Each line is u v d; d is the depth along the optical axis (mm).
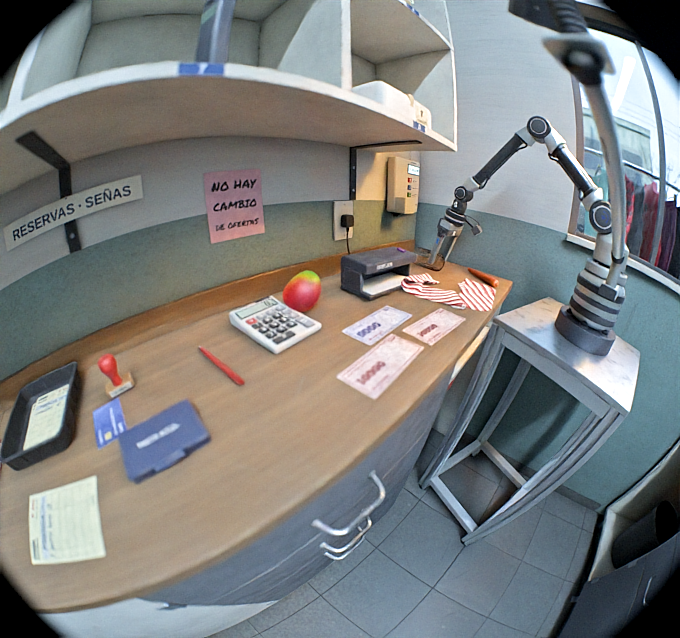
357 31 310
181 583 116
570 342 405
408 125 349
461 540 685
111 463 183
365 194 707
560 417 715
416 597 505
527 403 829
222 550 138
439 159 766
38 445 129
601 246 316
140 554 108
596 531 450
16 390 187
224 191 428
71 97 56
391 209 777
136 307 388
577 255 537
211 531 151
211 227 442
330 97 239
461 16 333
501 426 956
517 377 785
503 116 515
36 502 83
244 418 274
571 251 549
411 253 629
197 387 314
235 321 446
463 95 565
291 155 494
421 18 227
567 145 408
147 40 138
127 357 363
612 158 109
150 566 102
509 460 952
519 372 774
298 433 259
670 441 258
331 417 281
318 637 373
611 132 84
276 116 304
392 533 768
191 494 180
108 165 245
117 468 180
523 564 501
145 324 399
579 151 429
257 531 163
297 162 512
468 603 430
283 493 195
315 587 568
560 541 516
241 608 271
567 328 413
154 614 95
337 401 303
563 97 320
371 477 314
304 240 624
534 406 805
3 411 152
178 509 162
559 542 514
